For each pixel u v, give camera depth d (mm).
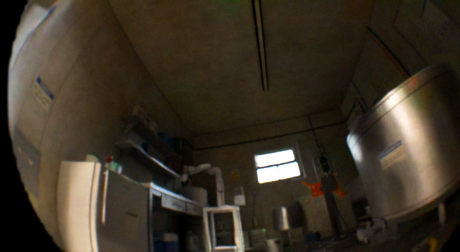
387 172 863
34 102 634
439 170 544
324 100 3884
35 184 423
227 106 3593
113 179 882
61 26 928
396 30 1830
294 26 2411
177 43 2369
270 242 2042
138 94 2305
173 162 2958
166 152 2616
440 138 603
